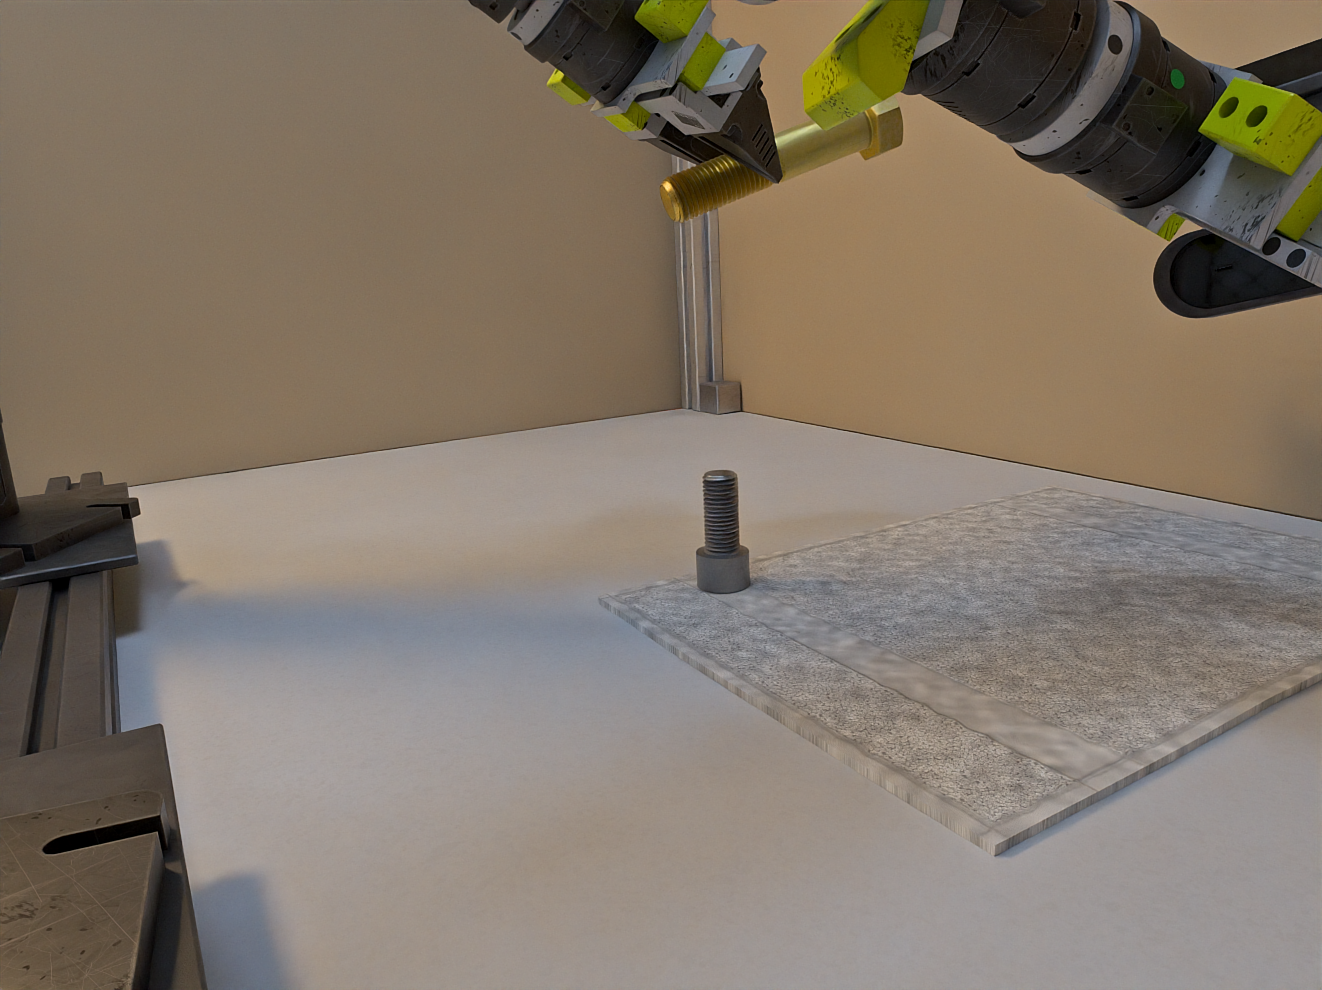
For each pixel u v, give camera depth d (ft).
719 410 3.731
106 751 0.926
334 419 3.232
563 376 3.646
